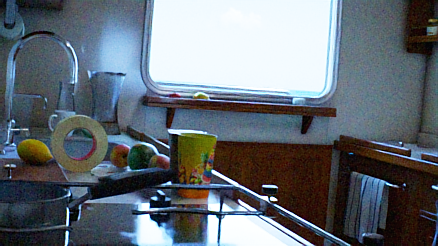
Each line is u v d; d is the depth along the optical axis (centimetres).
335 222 290.4
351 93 289.4
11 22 202.2
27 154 129.5
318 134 285.5
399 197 241.1
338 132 288.9
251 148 274.0
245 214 87.9
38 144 130.9
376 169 258.5
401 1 294.6
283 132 279.5
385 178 252.3
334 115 275.6
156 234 86.5
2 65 237.1
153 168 126.0
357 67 289.3
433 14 295.9
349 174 281.6
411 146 284.6
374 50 291.7
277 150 278.2
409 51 292.8
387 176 250.0
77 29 245.7
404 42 297.0
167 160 136.5
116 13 250.3
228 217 101.4
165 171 83.3
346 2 284.5
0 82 237.4
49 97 244.4
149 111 258.5
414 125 303.1
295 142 282.0
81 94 248.6
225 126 270.2
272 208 87.0
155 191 114.9
